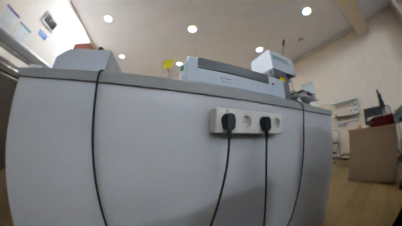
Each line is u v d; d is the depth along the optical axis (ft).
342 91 6.603
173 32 10.327
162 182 1.087
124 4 7.181
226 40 10.841
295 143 1.595
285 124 1.603
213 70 1.535
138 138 1.127
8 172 0.587
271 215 1.256
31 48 3.957
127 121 1.134
